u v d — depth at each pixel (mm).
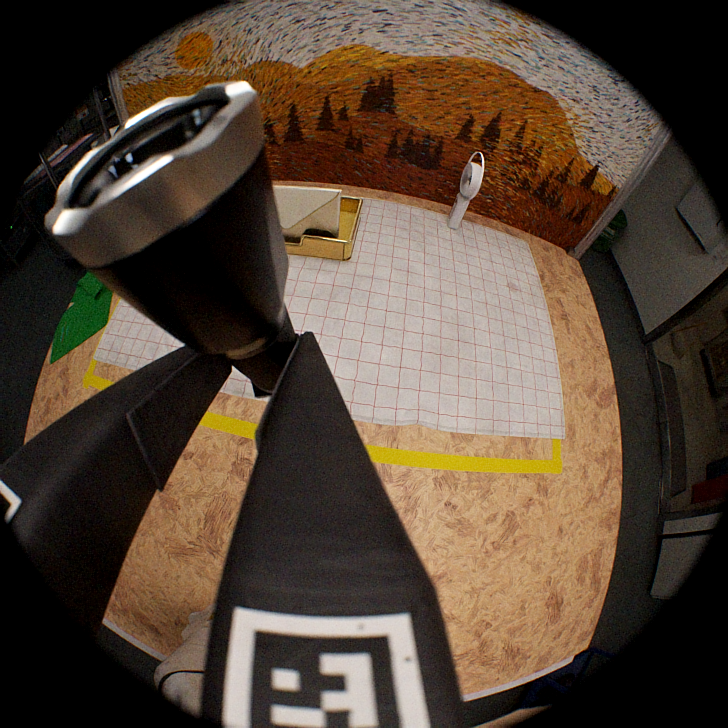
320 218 518
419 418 475
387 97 456
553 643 286
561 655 262
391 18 235
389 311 563
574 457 478
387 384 502
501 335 573
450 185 682
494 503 433
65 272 1350
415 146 585
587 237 664
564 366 566
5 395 837
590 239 657
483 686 249
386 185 724
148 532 340
